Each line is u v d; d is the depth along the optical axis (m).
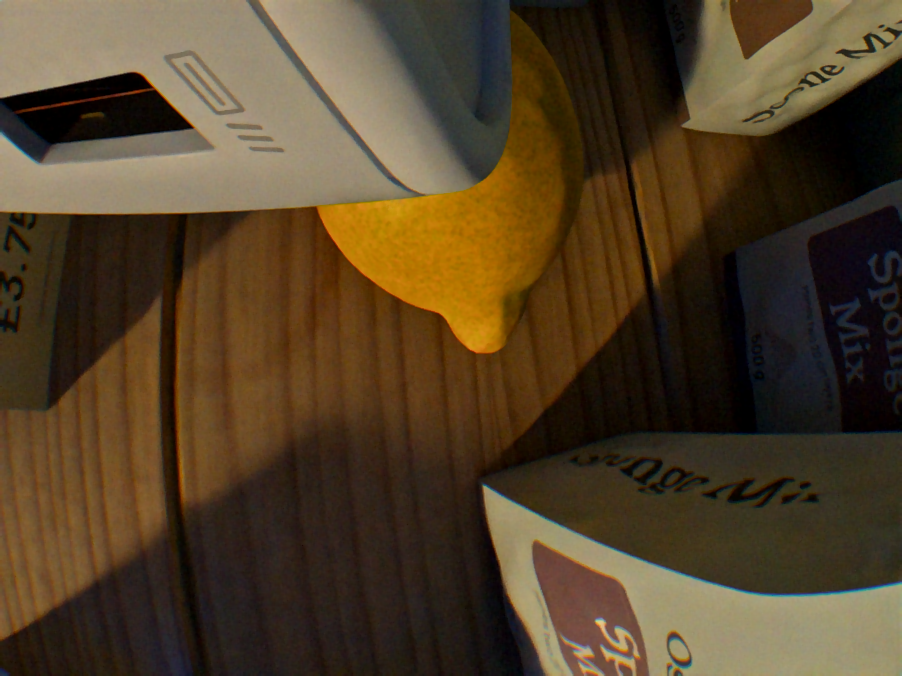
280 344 0.132
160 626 0.067
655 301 0.190
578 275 0.183
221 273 0.136
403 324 0.151
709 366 0.180
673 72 0.249
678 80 0.245
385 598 0.098
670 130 0.236
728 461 0.099
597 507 0.093
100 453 0.090
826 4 0.176
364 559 0.104
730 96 0.215
